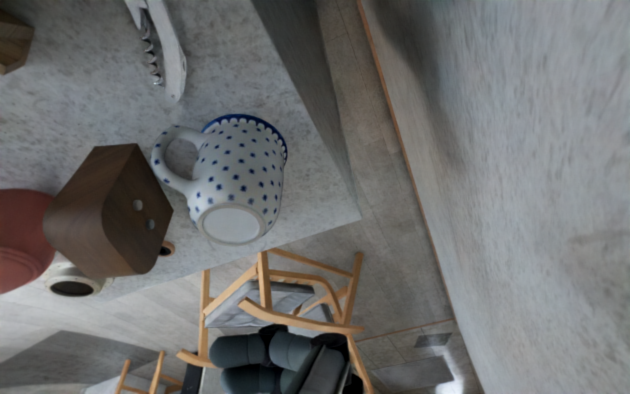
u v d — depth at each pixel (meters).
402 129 1.214
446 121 0.421
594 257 0.184
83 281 0.403
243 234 0.273
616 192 0.147
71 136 0.309
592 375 0.271
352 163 1.602
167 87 0.274
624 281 0.171
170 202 0.378
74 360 2.914
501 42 0.196
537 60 0.166
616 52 0.124
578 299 0.225
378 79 1.306
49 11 0.242
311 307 1.877
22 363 2.780
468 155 0.370
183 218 0.398
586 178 0.161
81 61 0.263
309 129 0.322
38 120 0.297
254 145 0.281
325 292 2.475
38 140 0.311
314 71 0.474
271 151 0.293
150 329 2.685
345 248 2.098
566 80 0.150
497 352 0.772
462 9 0.238
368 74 1.289
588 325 0.230
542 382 0.443
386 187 1.736
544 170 0.199
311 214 0.411
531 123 0.194
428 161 0.765
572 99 0.150
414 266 2.306
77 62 0.264
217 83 0.283
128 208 0.290
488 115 0.261
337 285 2.415
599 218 0.165
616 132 0.135
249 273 1.601
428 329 3.105
